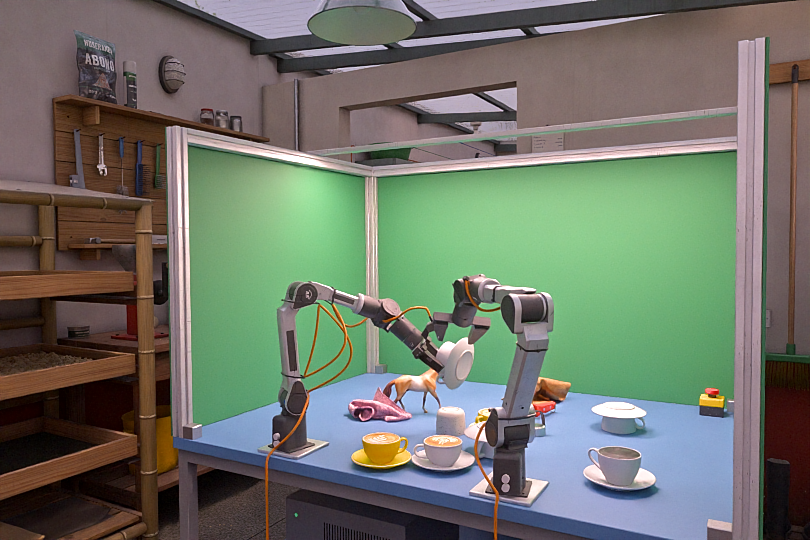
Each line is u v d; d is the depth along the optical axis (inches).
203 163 73.29
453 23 125.22
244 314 79.51
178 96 133.61
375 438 60.34
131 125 122.68
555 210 89.84
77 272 99.96
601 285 87.01
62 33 111.19
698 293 80.99
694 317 81.32
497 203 94.15
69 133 111.64
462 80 128.92
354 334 101.65
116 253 108.90
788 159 100.98
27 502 101.47
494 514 49.45
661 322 83.33
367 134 198.56
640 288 84.49
